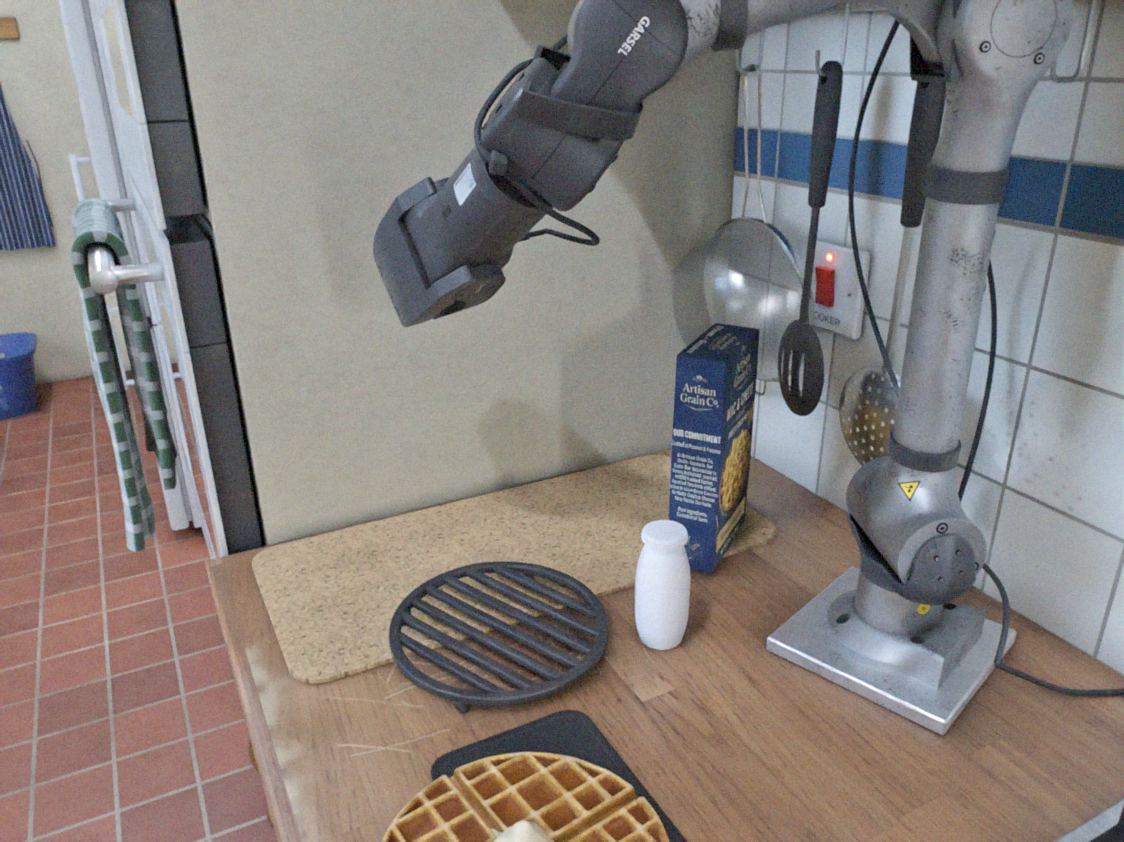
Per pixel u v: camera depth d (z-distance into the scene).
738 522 0.866
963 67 0.515
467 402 0.926
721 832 0.548
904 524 0.627
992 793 0.574
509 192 0.554
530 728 0.631
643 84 0.497
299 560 0.839
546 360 0.953
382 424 0.889
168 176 0.733
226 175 0.740
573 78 0.497
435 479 0.940
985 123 0.527
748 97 0.936
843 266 0.845
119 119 1.082
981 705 0.652
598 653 0.685
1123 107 0.598
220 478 0.844
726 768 0.597
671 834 0.544
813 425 0.945
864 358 0.860
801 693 0.666
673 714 0.647
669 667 0.696
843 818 0.557
